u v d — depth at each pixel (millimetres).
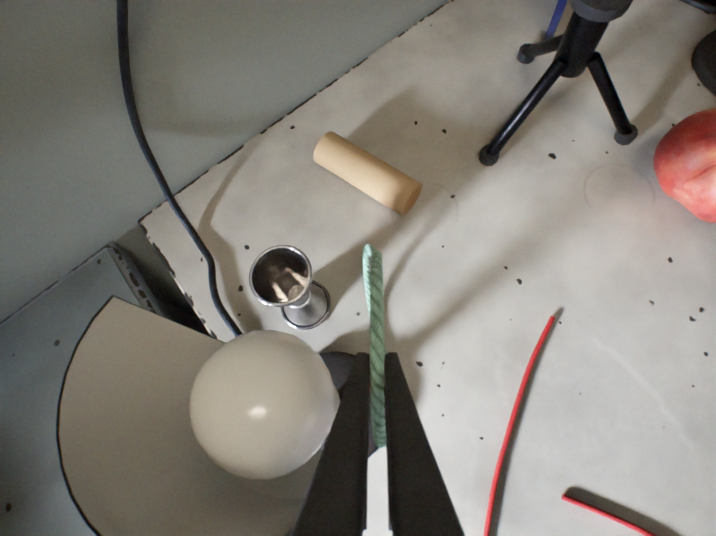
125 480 143
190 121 408
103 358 145
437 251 409
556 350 369
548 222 407
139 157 401
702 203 350
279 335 177
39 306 434
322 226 430
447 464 349
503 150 437
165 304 541
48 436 390
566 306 380
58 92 312
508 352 373
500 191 422
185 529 141
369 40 481
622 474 333
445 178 433
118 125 363
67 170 363
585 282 385
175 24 330
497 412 358
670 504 323
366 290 389
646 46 460
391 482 118
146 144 384
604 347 365
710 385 347
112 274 437
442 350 379
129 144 384
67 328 423
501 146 415
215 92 402
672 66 449
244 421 149
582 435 345
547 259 395
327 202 438
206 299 417
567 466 339
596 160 422
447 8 505
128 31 312
